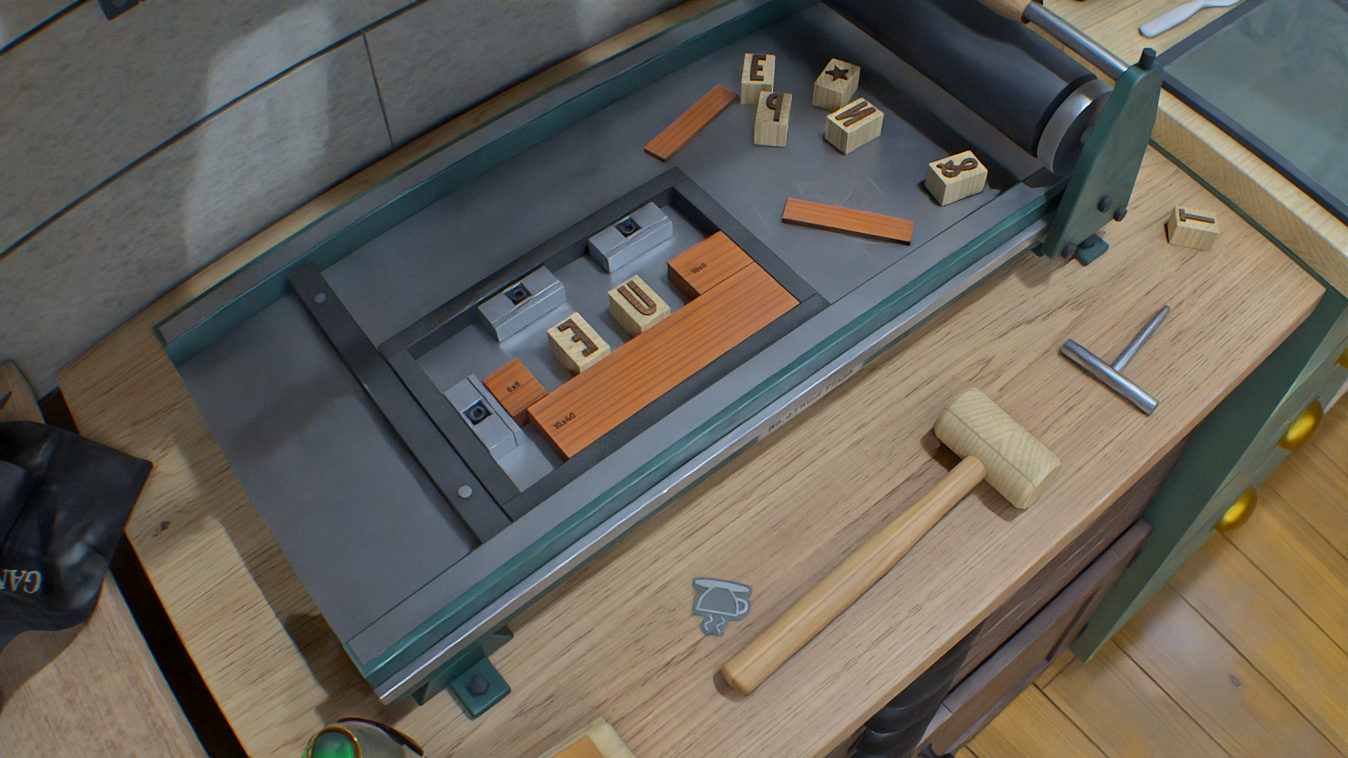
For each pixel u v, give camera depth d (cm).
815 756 62.8
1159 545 121.1
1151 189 86.3
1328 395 143.6
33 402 66.0
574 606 65.1
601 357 65.5
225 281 65.7
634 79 78.5
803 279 69.8
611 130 77.3
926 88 82.1
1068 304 79.4
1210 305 80.8
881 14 75.8
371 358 64.5
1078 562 109.9
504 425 63.0
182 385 70.1
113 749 53.4
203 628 61.7
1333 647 162.6
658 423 62.9
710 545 67.8
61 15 52.3
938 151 78.7
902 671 64.9
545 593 62.6
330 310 66.0
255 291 65.9
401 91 78.5
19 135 55.3
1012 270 80.5
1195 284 81.7
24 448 61.5
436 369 66.2
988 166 78.4
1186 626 162.6
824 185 76.1
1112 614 136.9
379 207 69.5
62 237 63.1
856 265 72.7
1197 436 106.0
